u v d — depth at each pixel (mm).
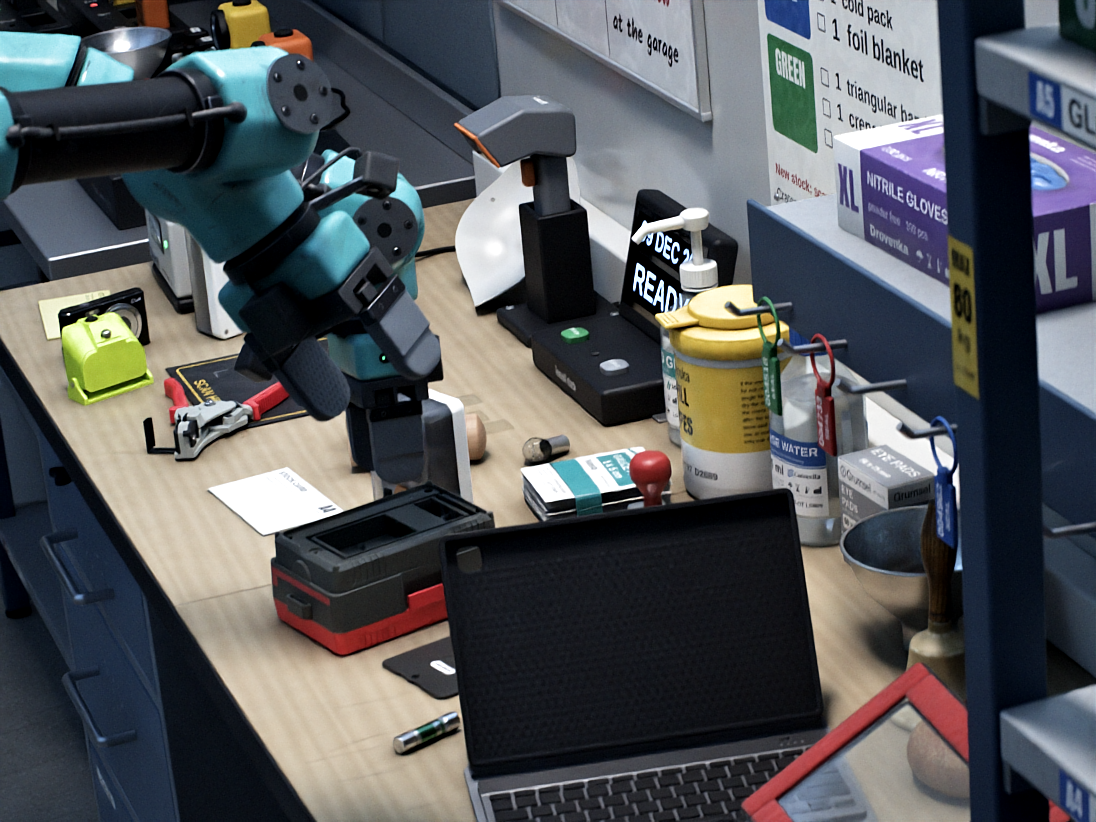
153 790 3073
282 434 2829
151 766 3053
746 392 2539
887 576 2236
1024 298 1475
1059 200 1982
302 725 2273
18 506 4883
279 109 1875
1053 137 2113
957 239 1474
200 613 2475
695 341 2536
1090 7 1370
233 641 2420
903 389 2036
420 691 2310
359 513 2461
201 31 4012
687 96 2855
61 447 2881
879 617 2360
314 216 1978
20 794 4096
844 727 1942
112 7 4233
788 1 2600
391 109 3836
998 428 1492
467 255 3167
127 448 2830
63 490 3236
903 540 2336
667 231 2848
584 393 2808
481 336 3029
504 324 3042
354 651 2380
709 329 2543
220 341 3083
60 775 4140
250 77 1867
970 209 1454
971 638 1550
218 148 1861
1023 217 1461
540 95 2985
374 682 2331
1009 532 1513
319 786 2181
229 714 2342
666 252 2848
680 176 2937
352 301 1958
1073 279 1982
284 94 1880
